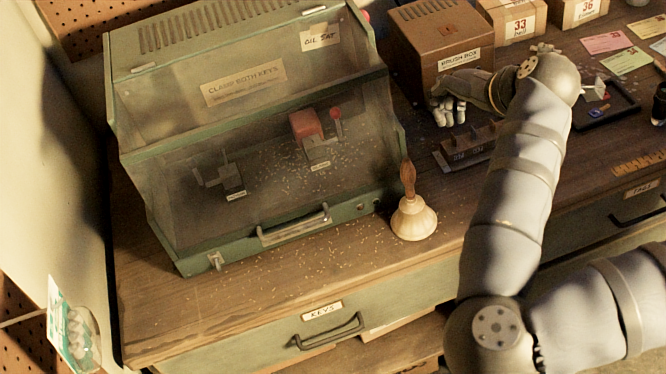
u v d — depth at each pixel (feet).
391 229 3.532
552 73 2.122
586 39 4.338
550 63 2.137
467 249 1.865
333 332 3.730
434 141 3.936
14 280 2.515
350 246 3.504
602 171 3.530
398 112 4.179
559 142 2.002
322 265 3.451
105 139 4.677
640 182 3.571
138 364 3.310
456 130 3.967
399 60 4.291
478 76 2.575
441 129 3.997
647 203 3.826
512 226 1.838
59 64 4.129
